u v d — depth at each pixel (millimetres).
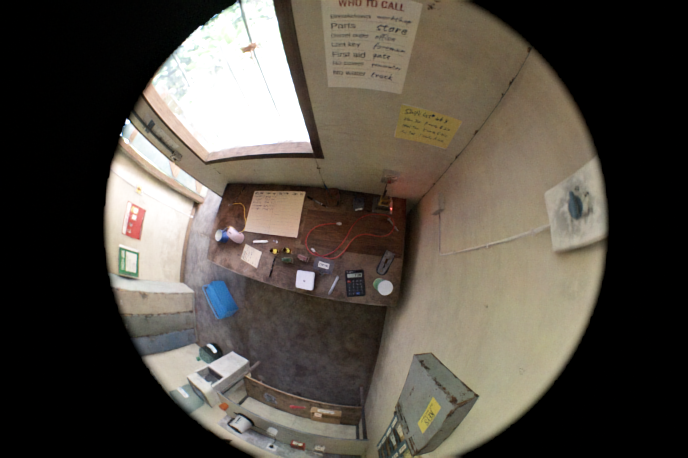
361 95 362
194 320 1218
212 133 1804
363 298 800
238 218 908
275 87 2615
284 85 2611
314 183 956
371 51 214
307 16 102
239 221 902
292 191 941
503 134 250
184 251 1499
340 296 802
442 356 380
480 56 124
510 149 237
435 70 227
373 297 802
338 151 643
